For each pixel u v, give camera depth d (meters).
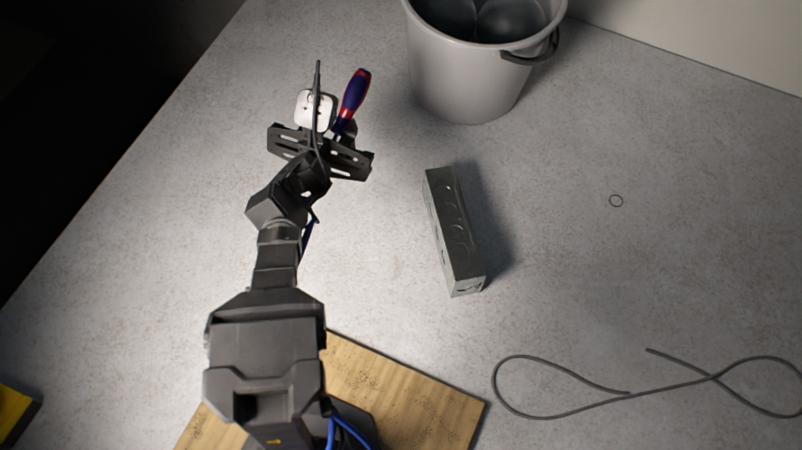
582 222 1.130
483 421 0.966
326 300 1.041
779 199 1.171
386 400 0.955
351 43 1.293
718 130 1.236
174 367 0.981
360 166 0.883
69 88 2.332
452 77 1.078
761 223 1.146
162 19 2.088
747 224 1.144
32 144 2.217
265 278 0.626
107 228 1.081
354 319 1.029
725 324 1.055
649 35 1.310
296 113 0.814
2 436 0.884
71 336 0.995
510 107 1.214
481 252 1.094
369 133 1.195
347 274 1.064
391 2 1.350
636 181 1.174
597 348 1.026
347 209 1.120
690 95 1.273
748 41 1.228
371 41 1.298
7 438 0.897
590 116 1.237
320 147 0.846
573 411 0.973
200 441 0.917
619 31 1.333
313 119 0.805
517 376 0.999
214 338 0.533
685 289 1.080
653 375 1.010
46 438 0.926
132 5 2.091
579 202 1.148
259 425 0.521
